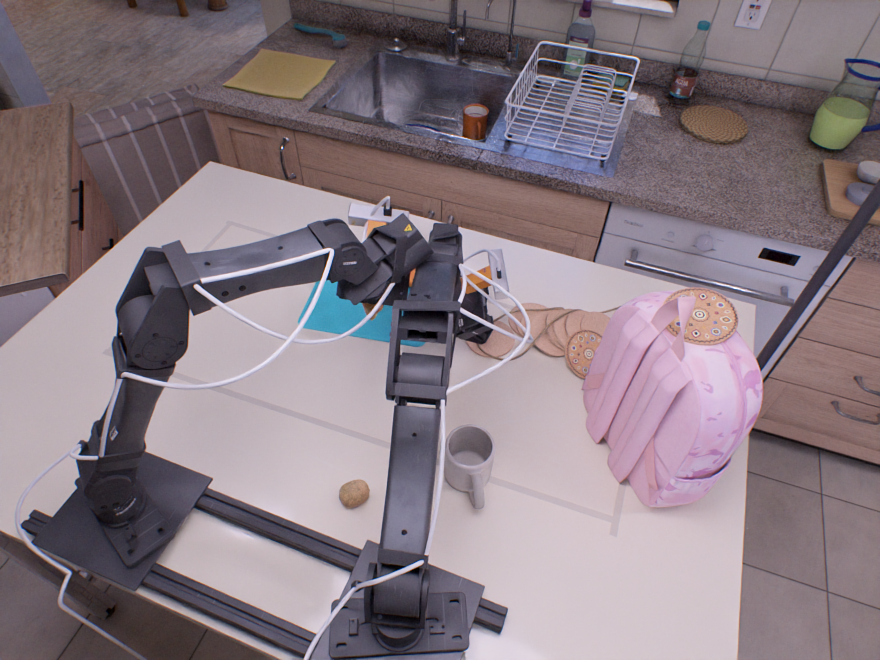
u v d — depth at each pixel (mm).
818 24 1641
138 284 714
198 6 4360
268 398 1116
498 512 982
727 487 1021
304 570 914
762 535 1874
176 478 968
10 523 950
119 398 768
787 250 1499
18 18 4156
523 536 957
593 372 1043
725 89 1826
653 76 1870
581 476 1028
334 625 821
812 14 1629
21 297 1345
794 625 1704
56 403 1097
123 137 2305
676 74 1763
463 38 1902
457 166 1631
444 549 940
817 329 1642
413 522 745
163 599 882
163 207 1472
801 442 2084
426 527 745
